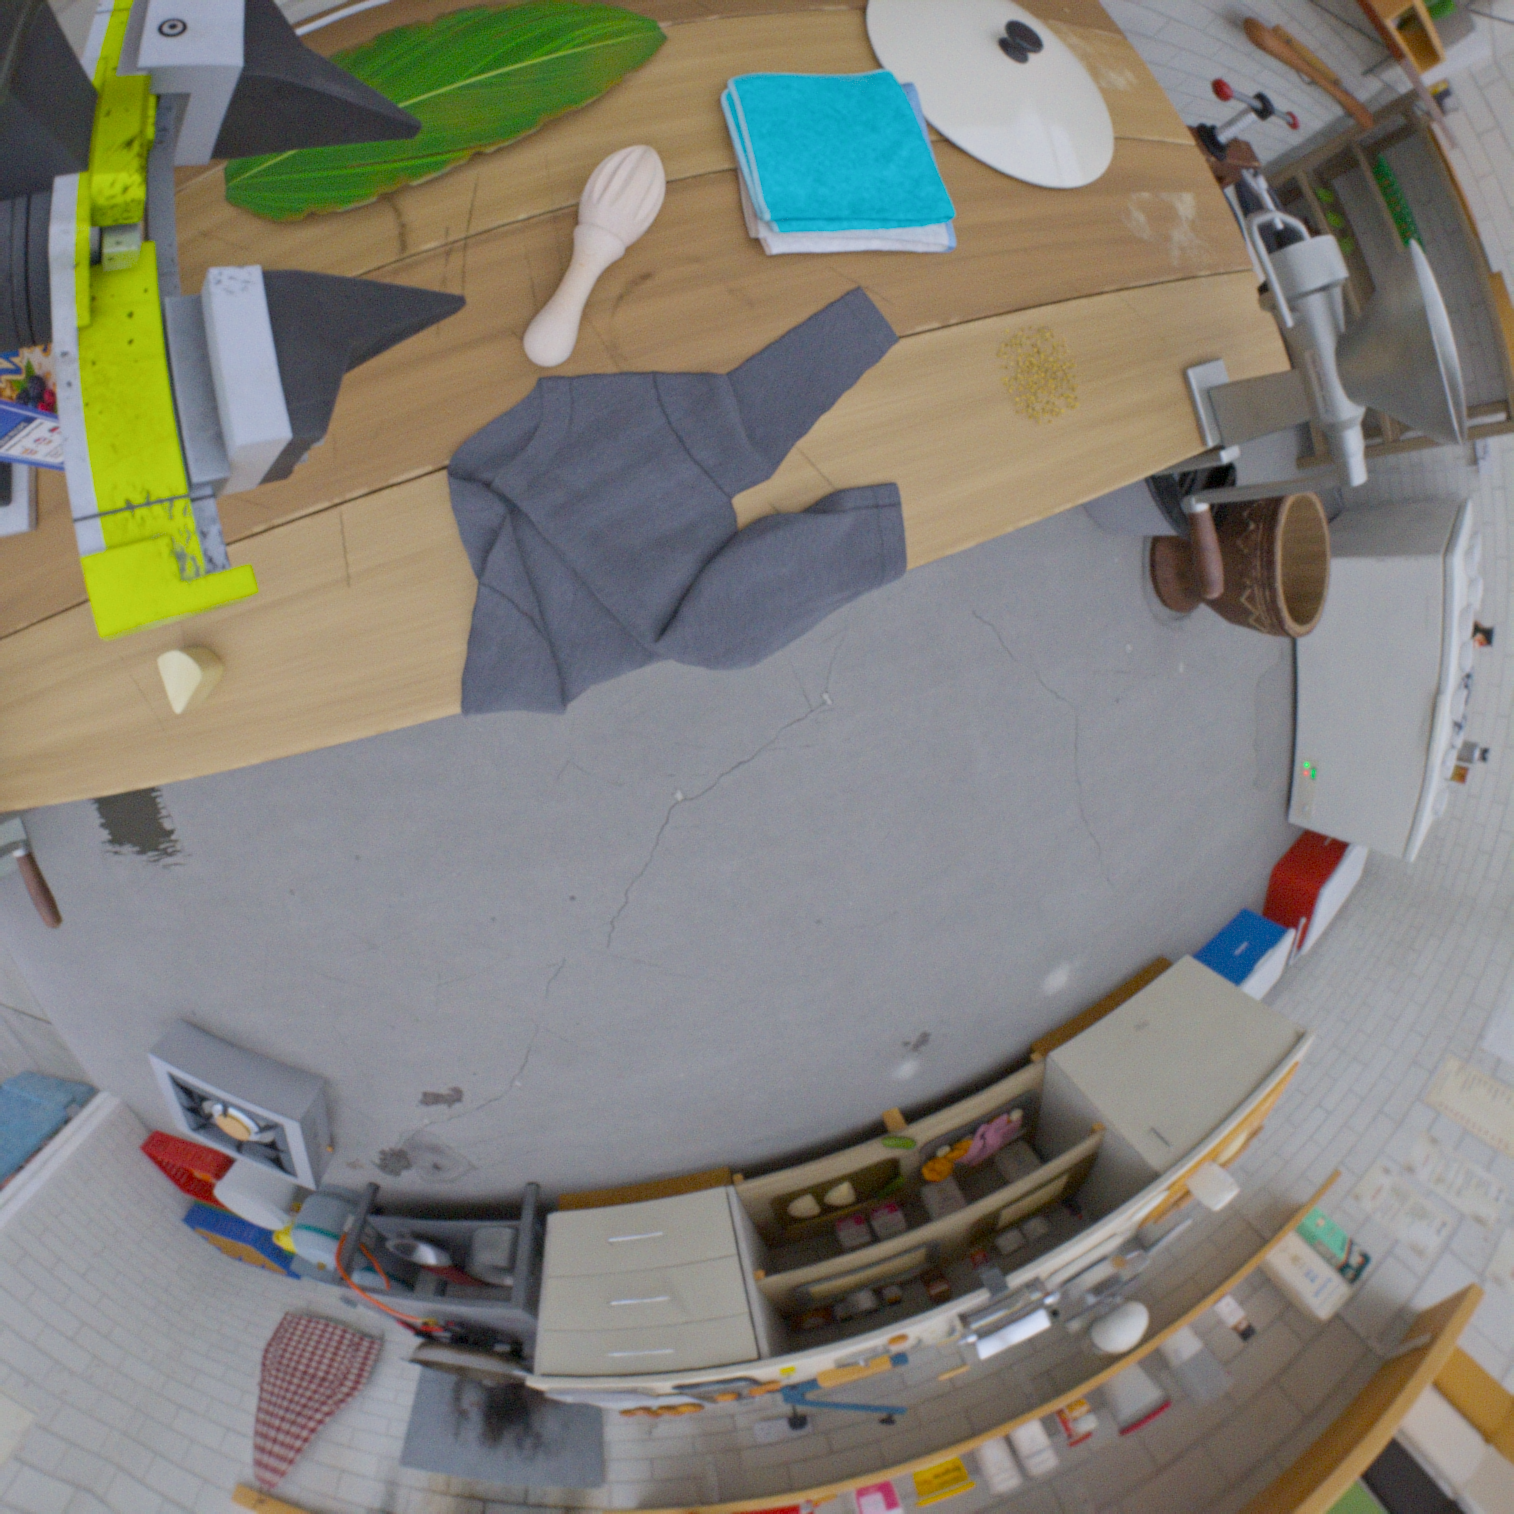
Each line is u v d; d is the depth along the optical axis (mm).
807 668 1270
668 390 393
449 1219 1196
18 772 379
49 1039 1180
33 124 56
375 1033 1225
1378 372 180
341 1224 994
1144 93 415
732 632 382
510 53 402
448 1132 1215
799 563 378
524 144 401
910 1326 336
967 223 404
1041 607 1281
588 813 1254
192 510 109
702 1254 845
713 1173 1203
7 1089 886
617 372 396
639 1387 311
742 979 1245
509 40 402
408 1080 1221
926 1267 686
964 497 397
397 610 389
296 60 124
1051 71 378
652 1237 943
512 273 397
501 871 1247
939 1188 1063
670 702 1264
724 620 377
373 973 1232
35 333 92
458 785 1252
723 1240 885
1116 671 1279
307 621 388
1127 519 1164
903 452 397
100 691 383
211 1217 939
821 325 396
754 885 1253
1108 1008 1194
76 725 382
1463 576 451
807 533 368
